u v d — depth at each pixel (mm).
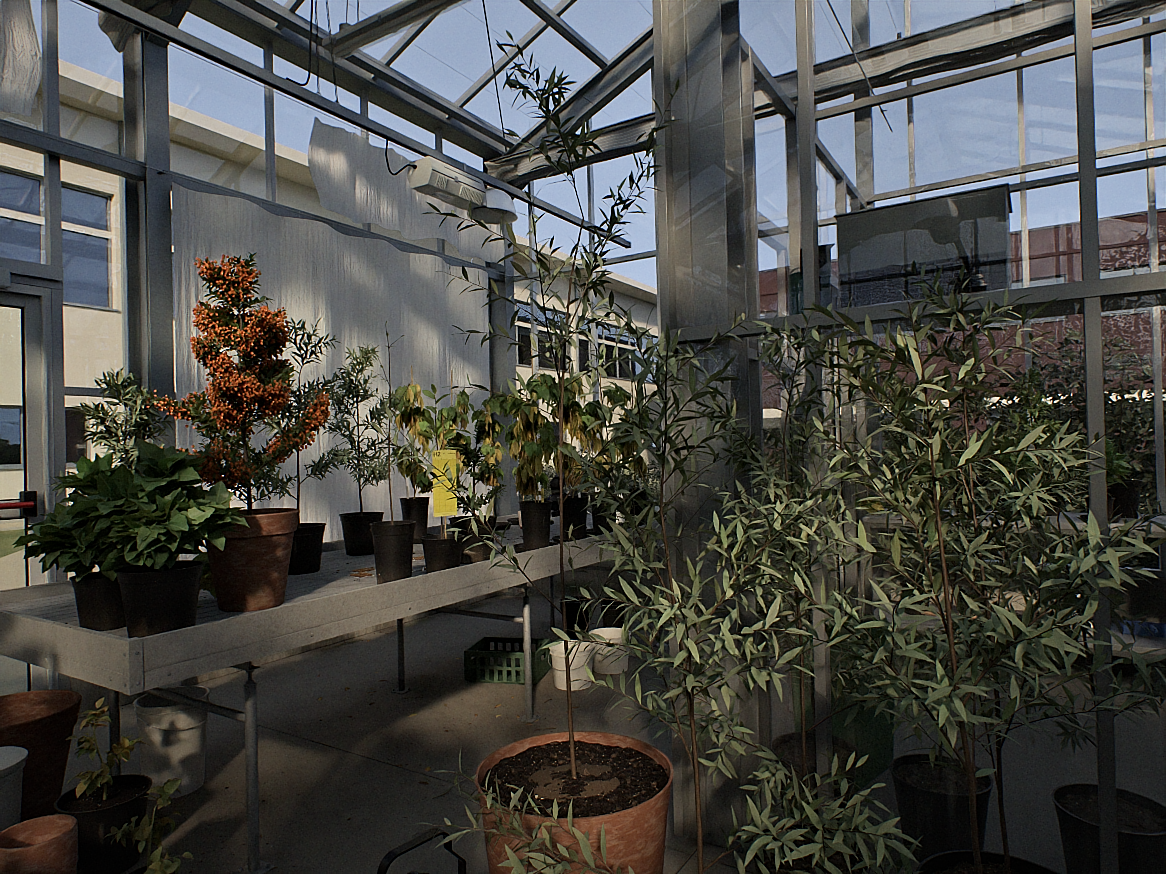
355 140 4835
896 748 2914
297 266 4396
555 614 5418
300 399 2917
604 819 1612
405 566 2546
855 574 4093
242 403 2220
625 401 4271
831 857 1789
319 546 2972
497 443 4487
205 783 2757
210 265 2283
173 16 3696
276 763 2920
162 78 3796
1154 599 3977
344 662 4310
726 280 2211
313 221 4452
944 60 4253
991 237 1901
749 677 1097
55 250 3462
